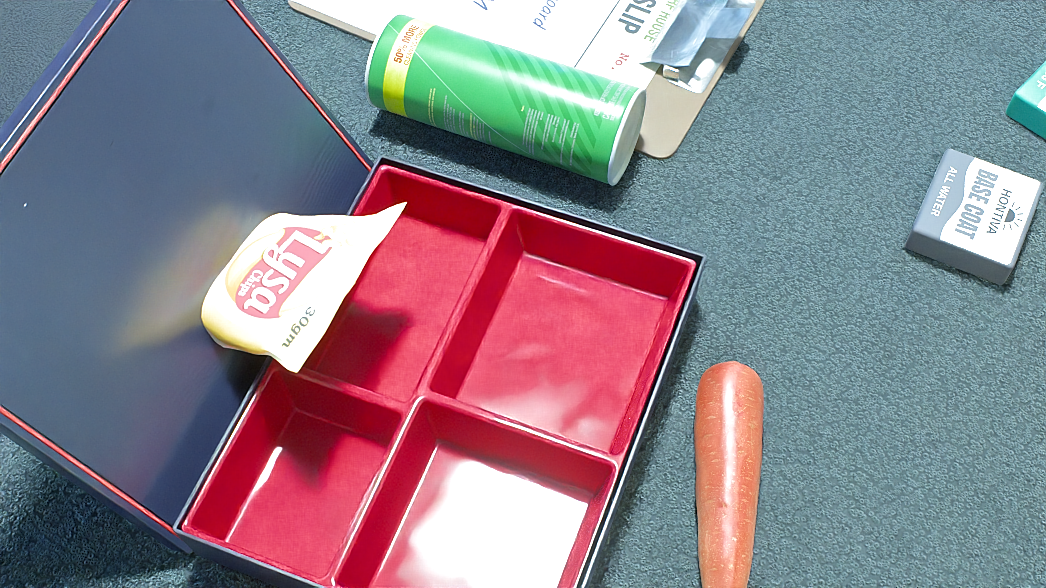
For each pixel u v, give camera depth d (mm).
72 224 621
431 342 754
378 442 721
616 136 768
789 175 823
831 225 802
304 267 687
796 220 804
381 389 739
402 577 679
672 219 806
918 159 828
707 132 842
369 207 770
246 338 667
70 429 623
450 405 691
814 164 827
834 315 767
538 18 893
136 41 650
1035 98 822
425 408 698
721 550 662
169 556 695
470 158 834
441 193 774
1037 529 694
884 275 781
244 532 694
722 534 665
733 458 681
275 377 709
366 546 665
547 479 707
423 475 710
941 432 725
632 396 731
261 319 668
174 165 672
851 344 757
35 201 604
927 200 782
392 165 781
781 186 818
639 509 704
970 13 894
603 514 658
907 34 885
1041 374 744
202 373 691
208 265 692
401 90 806
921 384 742
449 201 777
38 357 608
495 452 708
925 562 685
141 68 653
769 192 816
